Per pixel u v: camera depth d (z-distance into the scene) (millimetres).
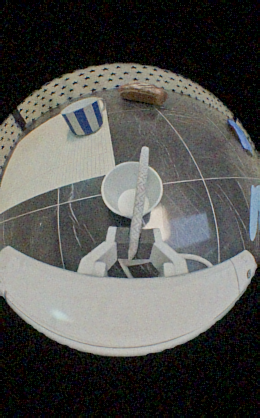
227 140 207
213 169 185
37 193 214
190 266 149
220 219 160
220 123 241
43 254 179
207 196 173
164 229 170
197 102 309
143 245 78
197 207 171
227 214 159
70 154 228
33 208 206
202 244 155
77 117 171
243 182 166
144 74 225
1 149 259
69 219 190
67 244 179
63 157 229
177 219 171
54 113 352
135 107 264
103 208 188
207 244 153
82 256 172
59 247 179
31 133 330
